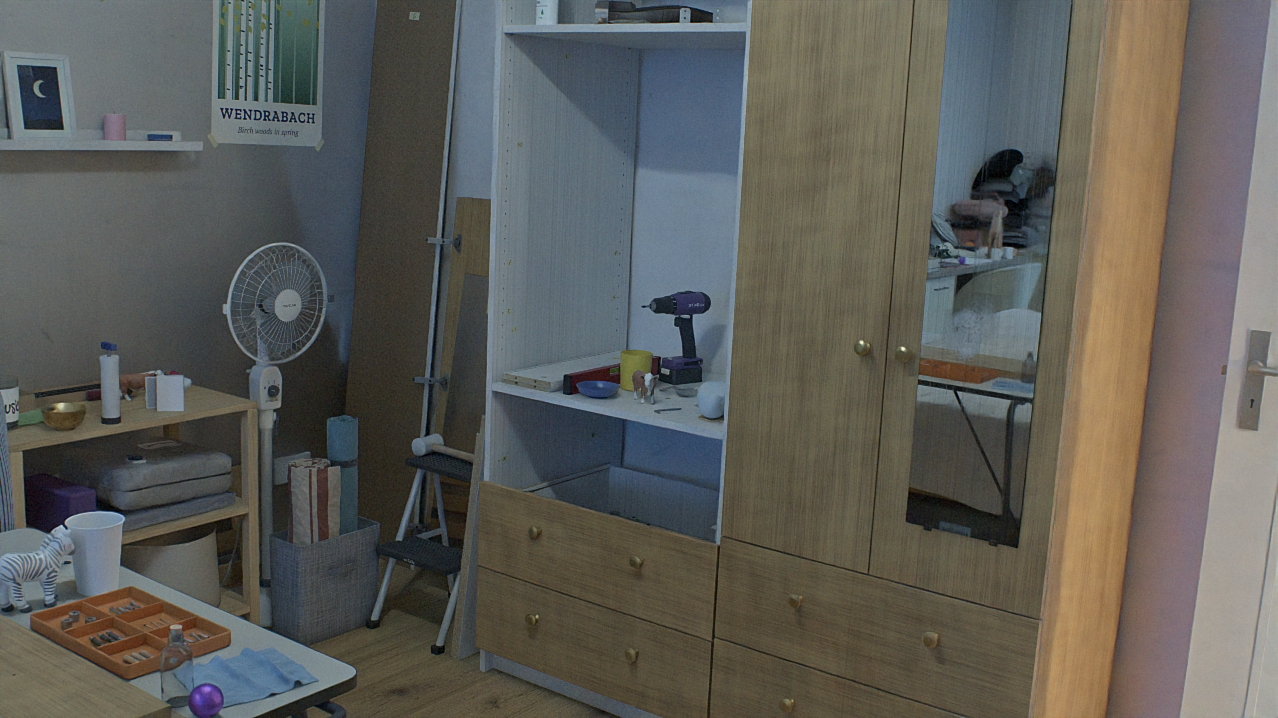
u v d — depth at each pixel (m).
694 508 3.584
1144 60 2.527
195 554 3.374
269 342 3.651
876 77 2.567
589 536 3.160
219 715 1.574
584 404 3.148
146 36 3.609
